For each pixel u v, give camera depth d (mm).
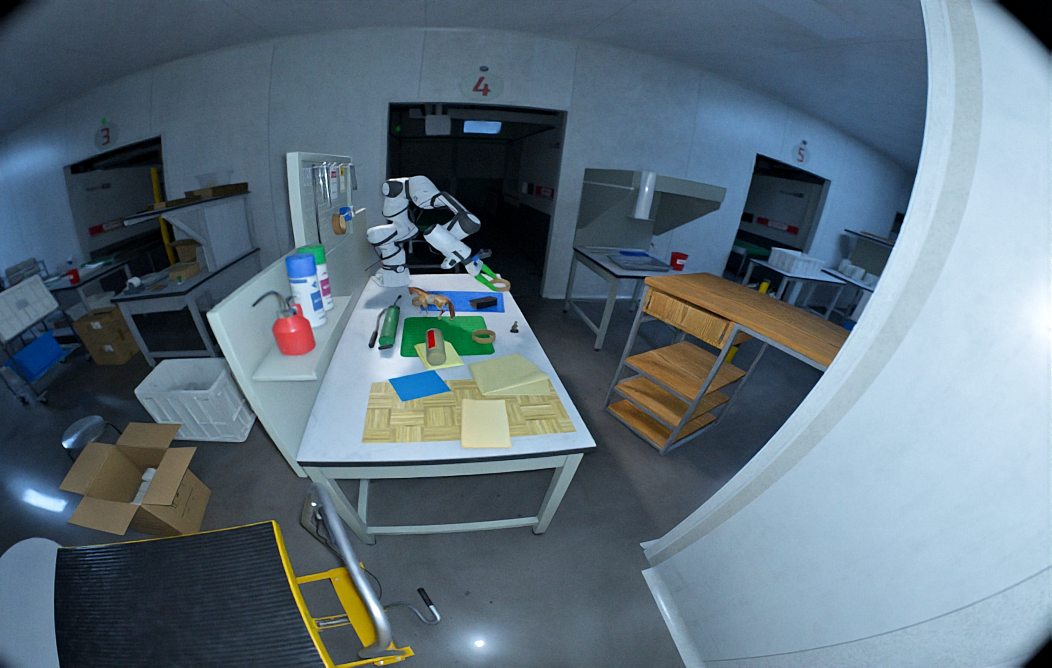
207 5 722
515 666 721
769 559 608
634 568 1111
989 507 190
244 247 2504
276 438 679
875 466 424
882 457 415
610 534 1273
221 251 2154
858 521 423
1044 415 145
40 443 1104
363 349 1226
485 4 1362
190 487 1090
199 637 330
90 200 2232
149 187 3217
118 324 1961
